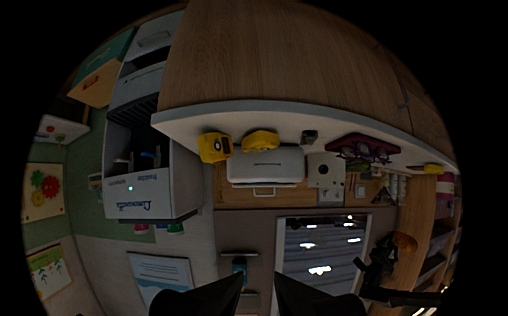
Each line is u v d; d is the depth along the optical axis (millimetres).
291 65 185
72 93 316
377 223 689
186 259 766
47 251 492
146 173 383
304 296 60
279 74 190
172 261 772
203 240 758
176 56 184
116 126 407
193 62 188
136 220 455
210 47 180
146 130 501
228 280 87
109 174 418
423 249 438
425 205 442
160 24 259
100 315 882
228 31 169
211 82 197
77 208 765
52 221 582
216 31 169
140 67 406
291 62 183
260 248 730
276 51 179
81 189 738
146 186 389
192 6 139
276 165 359
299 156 352
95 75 308
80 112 629
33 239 377
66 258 684
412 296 157
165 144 511
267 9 144
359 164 438
